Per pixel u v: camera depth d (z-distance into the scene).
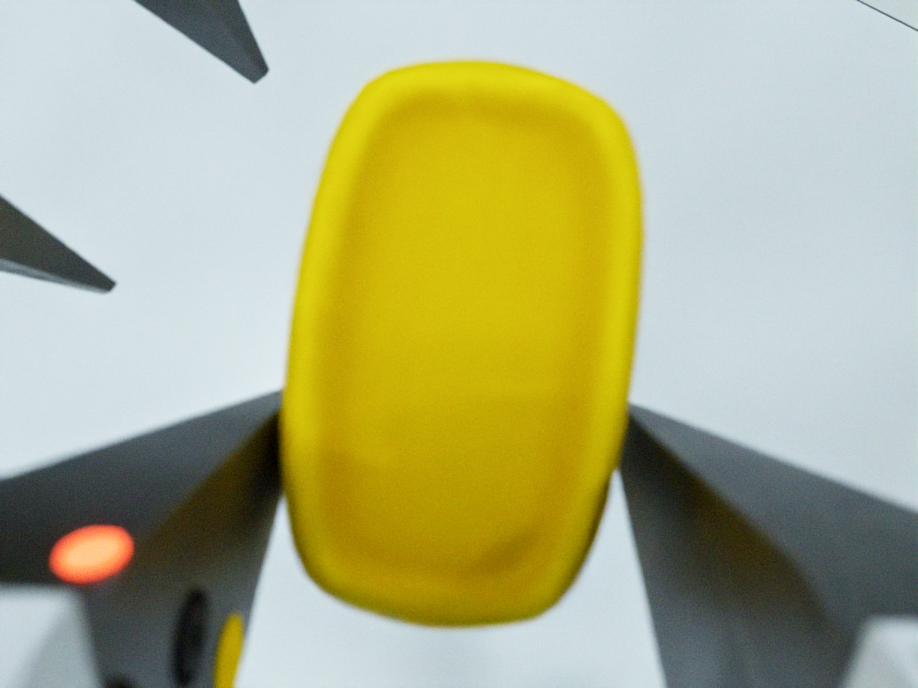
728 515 0.061
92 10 0.571
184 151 0.494
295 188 0.478
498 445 0.081
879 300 0.436
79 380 0.407
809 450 0.388
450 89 0.078
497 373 0.080
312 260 0.080
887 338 0.422
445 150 0.079
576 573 0.081
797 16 0.570
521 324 0.080
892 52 0.550
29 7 0.574
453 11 0.570
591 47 0.549
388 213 0.080
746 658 0.056
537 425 0.081
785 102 0.521
